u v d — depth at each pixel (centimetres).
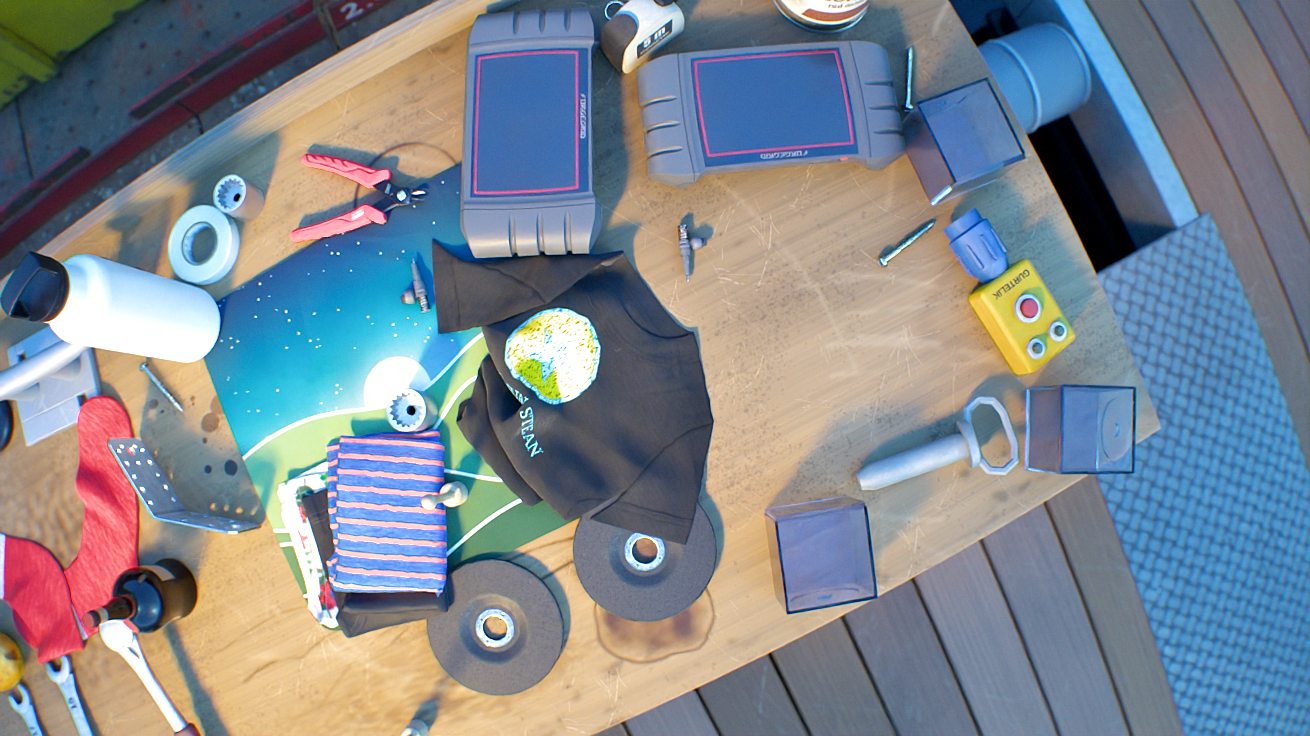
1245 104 163.0
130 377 80.1
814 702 157.6
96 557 78.9
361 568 75.4
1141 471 158.8
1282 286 161.7
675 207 80.7
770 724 157.4
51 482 79.6
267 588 79.1
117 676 78.6
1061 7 163.7
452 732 78.5
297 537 78.4
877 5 81.6
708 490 79.6
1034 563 158.6
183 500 79.5
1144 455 159.0
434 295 80.0
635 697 78.7
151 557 79.2
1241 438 159.0
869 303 80.3
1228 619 157.3
